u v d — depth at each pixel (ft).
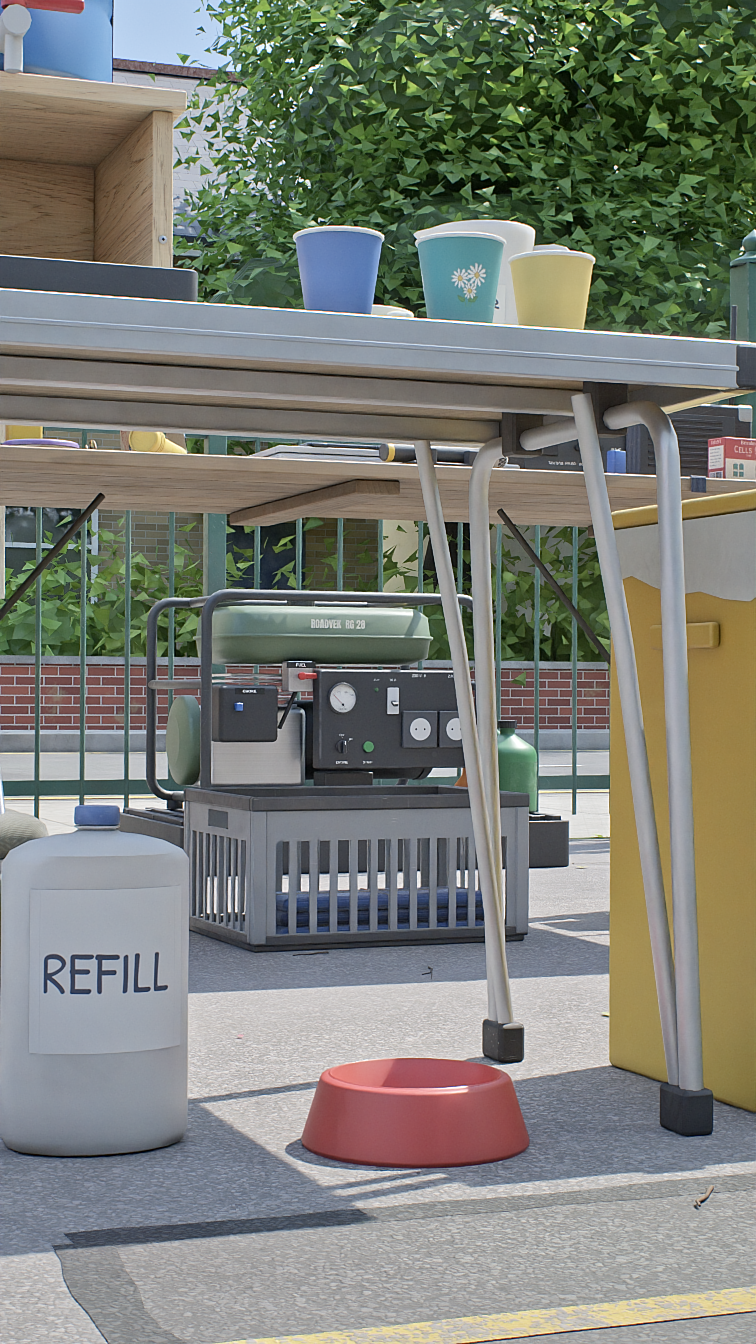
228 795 11.044
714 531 6.885
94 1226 5.212
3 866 6.065
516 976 9.876
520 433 7.241
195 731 15.870
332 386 6.685
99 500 10.862
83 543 17.611
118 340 5.608
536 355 6.034
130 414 7.353
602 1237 5.128
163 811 16.481
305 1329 4.374
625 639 6.344
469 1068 6.376
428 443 7.494
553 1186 5.662
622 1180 5.736
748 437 11.740
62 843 6.017
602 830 20.449
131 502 11.603
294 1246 5.030
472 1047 7.884
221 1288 4.672
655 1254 4.975
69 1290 4.653
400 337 5.891
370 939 10.940
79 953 5.960
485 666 7.635
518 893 11.266
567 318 6.436
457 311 6.181
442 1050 7.814
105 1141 5.970
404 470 10.242
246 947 10.810
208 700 15.329
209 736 15.332
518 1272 4.814
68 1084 5.954
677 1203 5.476
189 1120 6.510
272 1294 4.627
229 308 5.717
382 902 11.017
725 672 6.822
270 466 10.002
